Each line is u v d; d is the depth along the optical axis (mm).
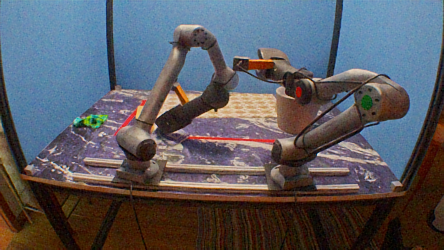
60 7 837
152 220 1683
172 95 1435
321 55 1431
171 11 1313
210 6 1304
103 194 747
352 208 1843
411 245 1414
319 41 1392
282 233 1630
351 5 1159
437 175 2209
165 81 696
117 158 854
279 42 1400
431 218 1620
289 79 659
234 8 1311
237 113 1245
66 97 1018
